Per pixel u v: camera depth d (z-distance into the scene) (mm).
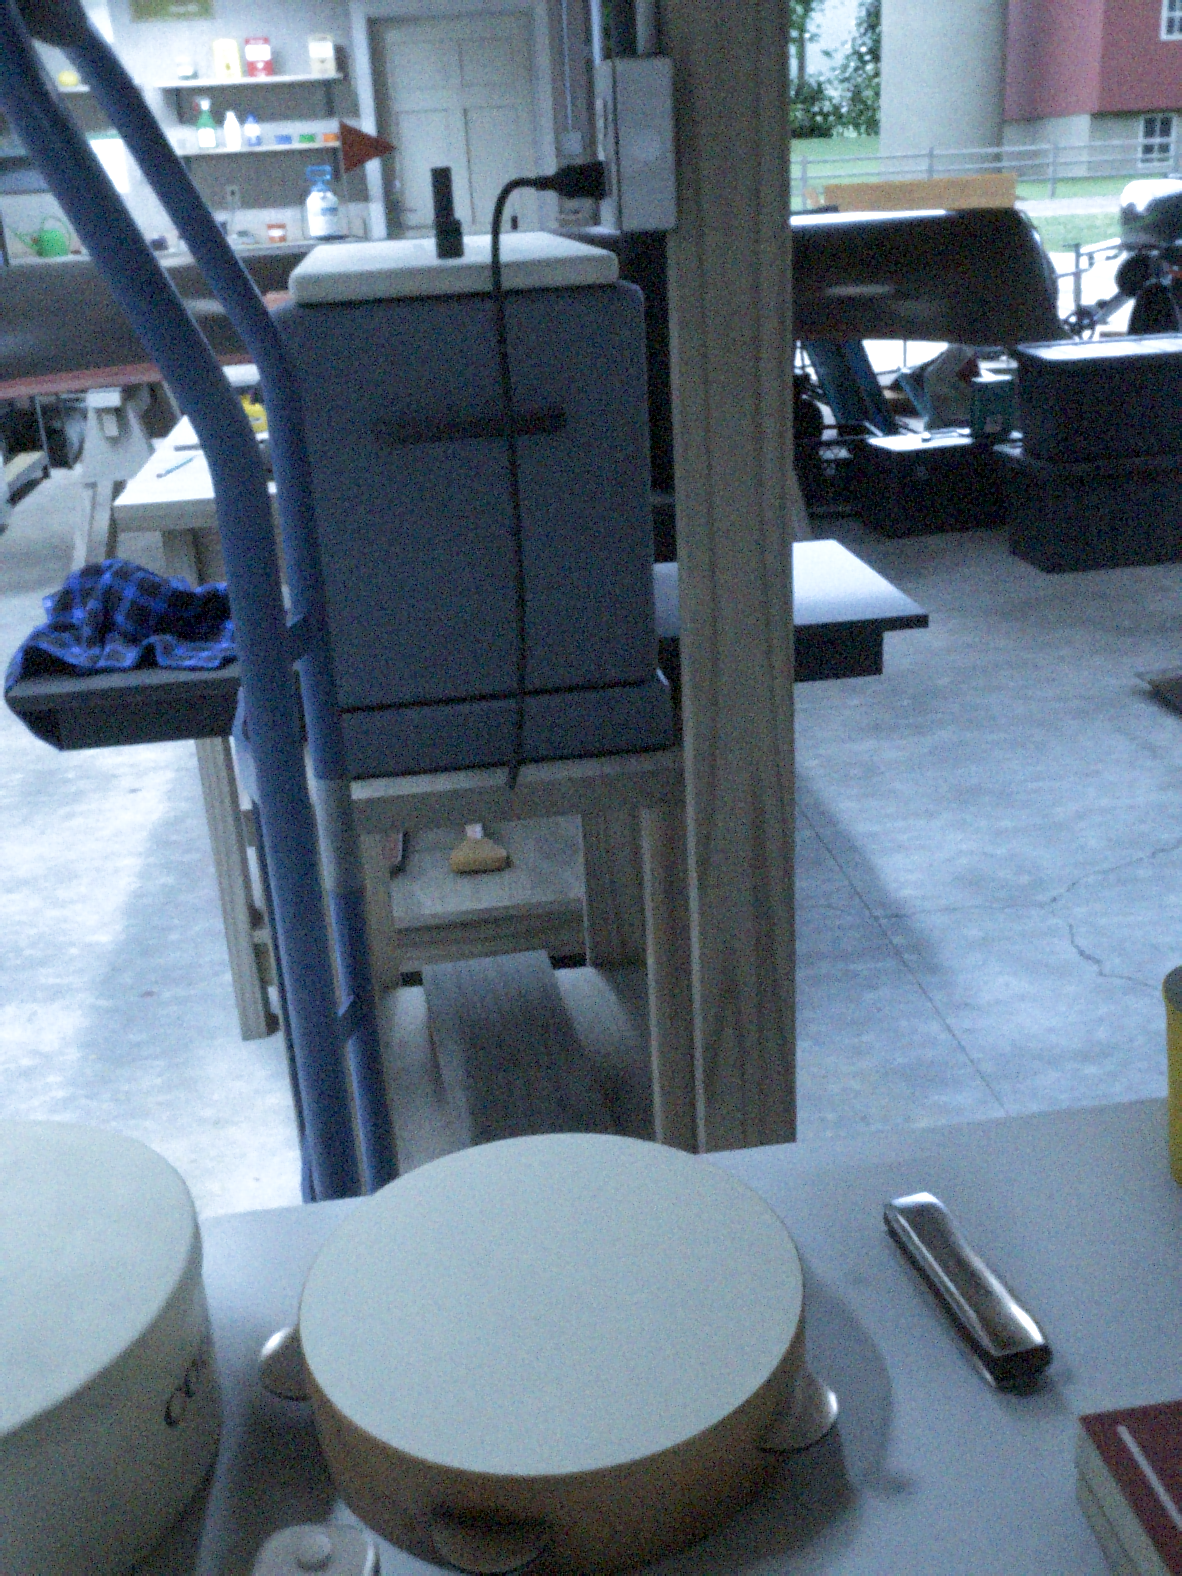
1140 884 2638
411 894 2339
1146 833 2830
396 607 1298
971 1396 593
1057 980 2351
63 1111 2162
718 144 1121
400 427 1211
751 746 1297
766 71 1108
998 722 3416
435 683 1327
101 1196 595
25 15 726
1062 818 2913
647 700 1358
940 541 5022
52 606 1541
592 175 1122
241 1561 540
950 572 4648
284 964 786
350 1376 554
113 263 658
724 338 1172
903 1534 536
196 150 8377
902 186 11834
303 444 1024
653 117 1092
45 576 5247
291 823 753
